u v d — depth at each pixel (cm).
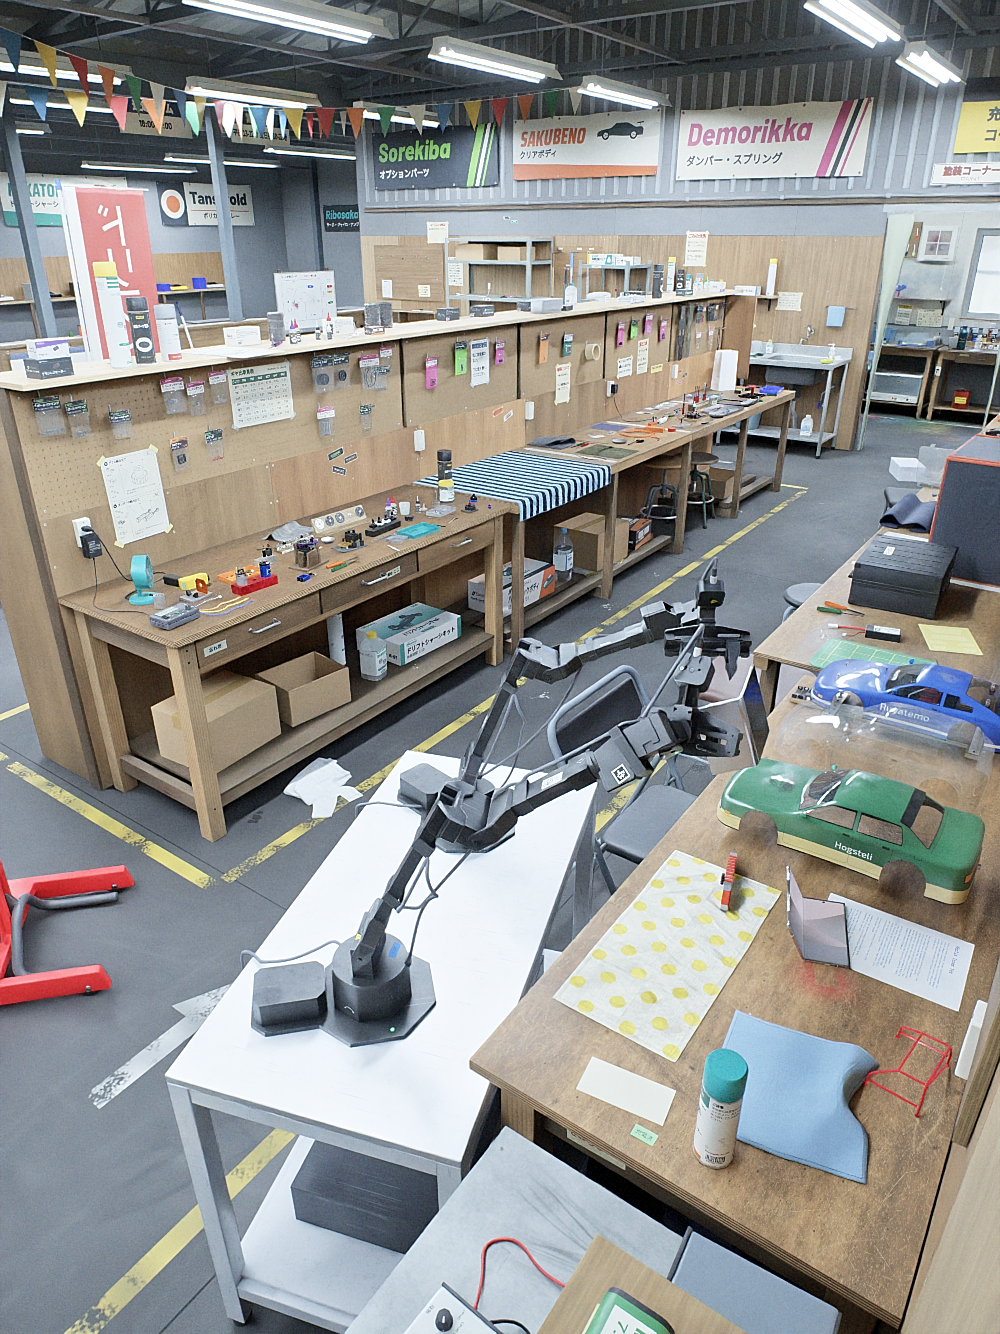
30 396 264.2
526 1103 121.7
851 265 760.4
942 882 146.9
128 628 268.0
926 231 933.1
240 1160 192.0
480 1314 93.4
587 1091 121.2
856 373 789.8
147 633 262.5
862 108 711.0
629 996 136.3
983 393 960.8
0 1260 172.5
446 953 155.2
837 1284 98.9
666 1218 155.6
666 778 311.3
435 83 893.2
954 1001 135.0
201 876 277.6
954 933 148.3
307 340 348.3
